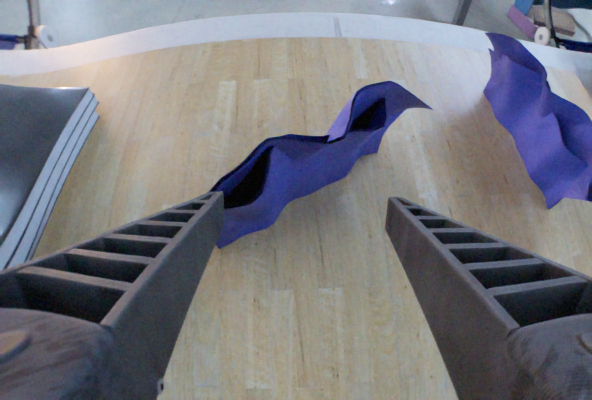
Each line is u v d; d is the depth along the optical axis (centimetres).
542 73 16.0
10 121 16.6
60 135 16.2
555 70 25.8
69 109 17.1
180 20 147.1
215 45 23.8
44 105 17.3
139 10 155.5
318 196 17.9
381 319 15.0
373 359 14.1
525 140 19.2
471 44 26.3
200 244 7.5
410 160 19.3
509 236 17.2
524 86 17.6
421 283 6.9
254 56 23.2
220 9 151.3
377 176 18.7
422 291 6.8
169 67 22.6
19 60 24.3
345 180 18.5
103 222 16.6
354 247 16.7
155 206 17.3
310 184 17.0
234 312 14.9
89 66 23.2
